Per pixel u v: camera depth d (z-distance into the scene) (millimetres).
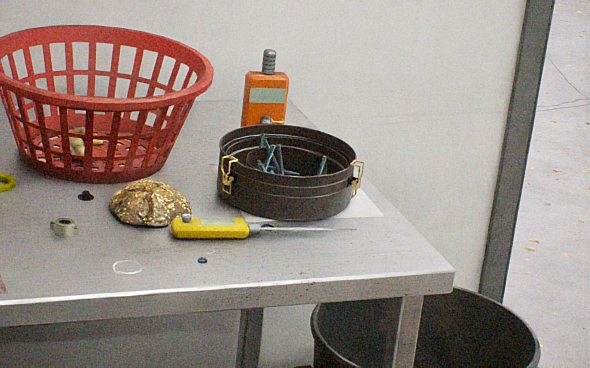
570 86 5827
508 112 3102
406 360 2363
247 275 2202
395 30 2945
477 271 3233
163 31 2783
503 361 2990
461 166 3117
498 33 3026
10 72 2714
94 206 2360
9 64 2707
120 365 3023
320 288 2221
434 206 3132
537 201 4782
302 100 2934
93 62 2635
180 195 2362
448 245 3182
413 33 2961
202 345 3070
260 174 2356
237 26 2829
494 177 3155
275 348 3133
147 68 2800
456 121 3071
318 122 2965
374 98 2987
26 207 2331
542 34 3047
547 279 4285
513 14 3021
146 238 2277
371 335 3061
